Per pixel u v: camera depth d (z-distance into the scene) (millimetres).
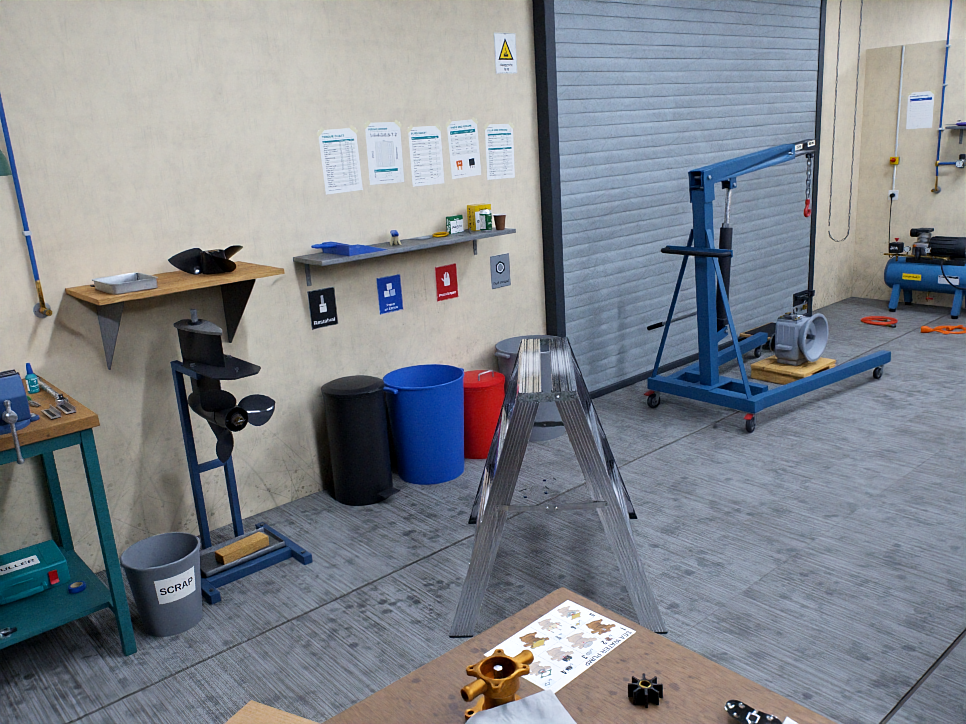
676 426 4787
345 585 3305
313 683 2719
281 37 3680
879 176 7355
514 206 4772
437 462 4176
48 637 3077
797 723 1127
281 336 3925
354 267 4128
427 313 4482
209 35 3471
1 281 3114
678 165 5583
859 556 3276
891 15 7396
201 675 2797
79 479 3421
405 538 3660
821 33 6489
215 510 3848
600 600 3087
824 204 7162
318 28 3789
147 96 3348
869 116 7304
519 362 3181
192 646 2964
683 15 5356
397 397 4096
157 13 3321
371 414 3923
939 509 3613
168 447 3649
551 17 4594
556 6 4616
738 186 6096
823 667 2637
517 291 4901
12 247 3119
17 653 2989
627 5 4997
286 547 3562
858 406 4920
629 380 5570
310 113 3833
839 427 4615
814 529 3510
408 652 2850
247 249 3739
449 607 3105
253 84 3631
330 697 2645
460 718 1193
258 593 3287
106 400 3440
